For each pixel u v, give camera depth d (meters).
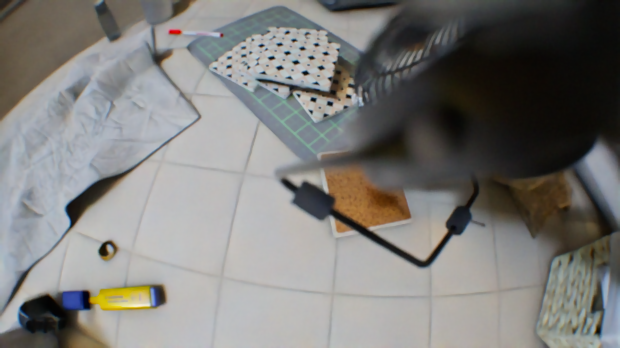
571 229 0.305
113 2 0.751
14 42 0.407
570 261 0.229
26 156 0.197
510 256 0.265
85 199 0.214
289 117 0.303
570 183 0.359
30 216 0.170
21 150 0.187
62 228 0.188
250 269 0.221
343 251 0.243
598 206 0.324
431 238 0.262
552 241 0.286
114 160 0.226
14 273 0.130
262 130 0.292
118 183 0.232
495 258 0.261
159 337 0.174
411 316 0.220
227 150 0.274
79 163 0.226
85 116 0.246
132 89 0.288
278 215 0.249
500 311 0.229
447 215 0.278
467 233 0.271
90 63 0.299
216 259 0.220
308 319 0.209
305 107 0.305
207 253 0.221
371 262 0.241
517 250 0.270
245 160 0.271
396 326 0.214
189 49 0.344
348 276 0.232
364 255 0.244
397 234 0.259
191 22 0.388
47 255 0.170
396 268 0.242
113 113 0.266
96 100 0.245
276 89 0.298
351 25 0.437
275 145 0.285
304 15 0.433
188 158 0.262
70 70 0.277
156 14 0.358
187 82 0.313
